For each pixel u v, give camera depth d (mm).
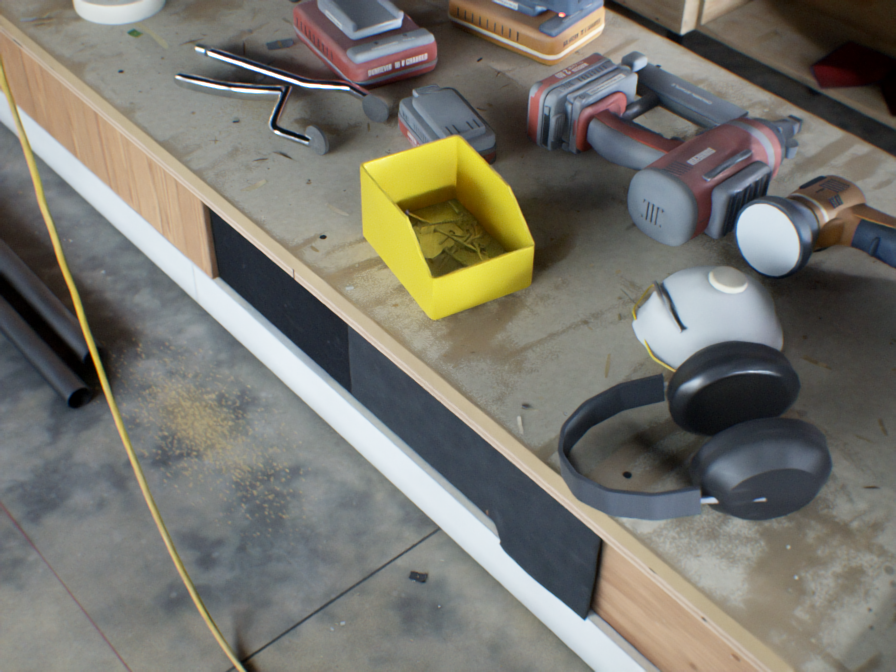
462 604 2063
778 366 1002
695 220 1201
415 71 1449
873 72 3057
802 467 935
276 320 2374
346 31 1439
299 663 1977
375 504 2216
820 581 947
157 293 2623
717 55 3374
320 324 2231
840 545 972
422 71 1455
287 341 2361
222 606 2053
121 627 2021
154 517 1980
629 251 1234
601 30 1528
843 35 3214
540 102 1320
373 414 2224
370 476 2263
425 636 2017
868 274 1214
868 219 1193
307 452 2303
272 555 2130
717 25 3244
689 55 1513
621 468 1026
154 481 2247
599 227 1262
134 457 1938
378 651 1995
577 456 1035
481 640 2013
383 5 1470
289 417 2367
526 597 2041
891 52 3154
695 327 1098
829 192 1207
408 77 1450
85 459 2282
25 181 2904
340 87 1415
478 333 1143
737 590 939
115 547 2138
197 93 1433
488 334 1143
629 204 1240
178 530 2167
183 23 1549
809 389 1097
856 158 1358
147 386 2422
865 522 989
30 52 1547
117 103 1414
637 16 3525
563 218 1272
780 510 965
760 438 938
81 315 1812
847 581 947
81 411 2370
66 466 2270
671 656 1814
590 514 1008
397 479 2225
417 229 1233
